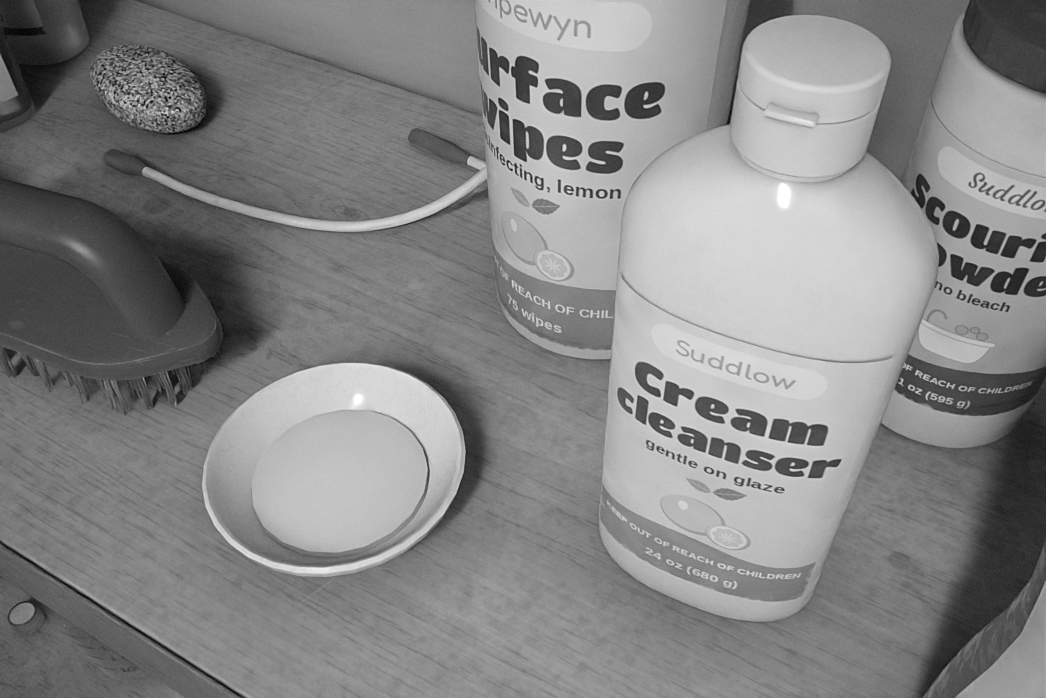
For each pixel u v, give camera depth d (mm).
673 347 263
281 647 340
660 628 343
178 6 662
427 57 575
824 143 213
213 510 349
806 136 212
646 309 262
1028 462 390
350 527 356
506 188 383
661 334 263
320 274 469
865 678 330
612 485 329
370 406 397
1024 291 329
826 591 353
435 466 376
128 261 375
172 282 397
